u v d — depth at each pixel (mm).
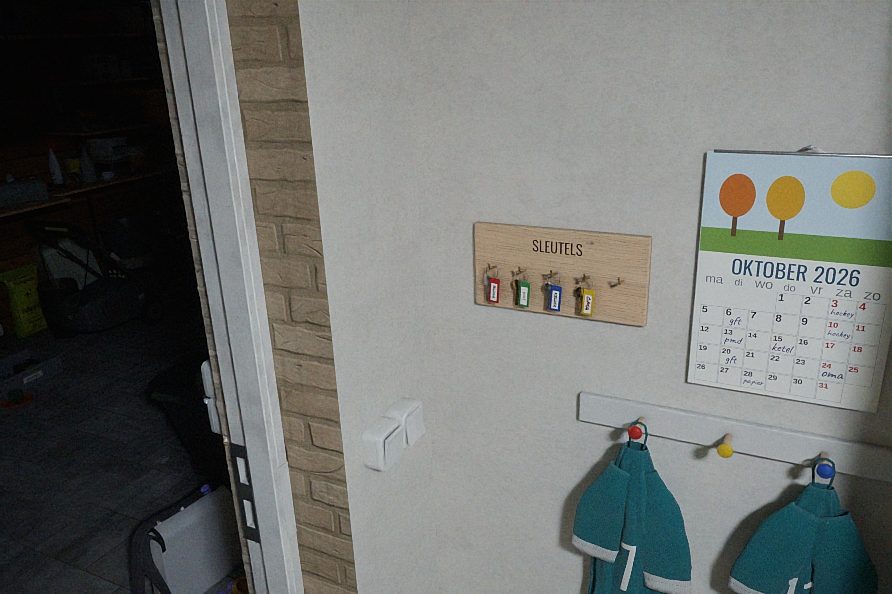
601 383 1394
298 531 1434
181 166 1254
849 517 1179
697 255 1232
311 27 1079
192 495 2522
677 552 1344
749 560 1281
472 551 1689
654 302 1294
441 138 1378
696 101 1154
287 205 1176
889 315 1117
